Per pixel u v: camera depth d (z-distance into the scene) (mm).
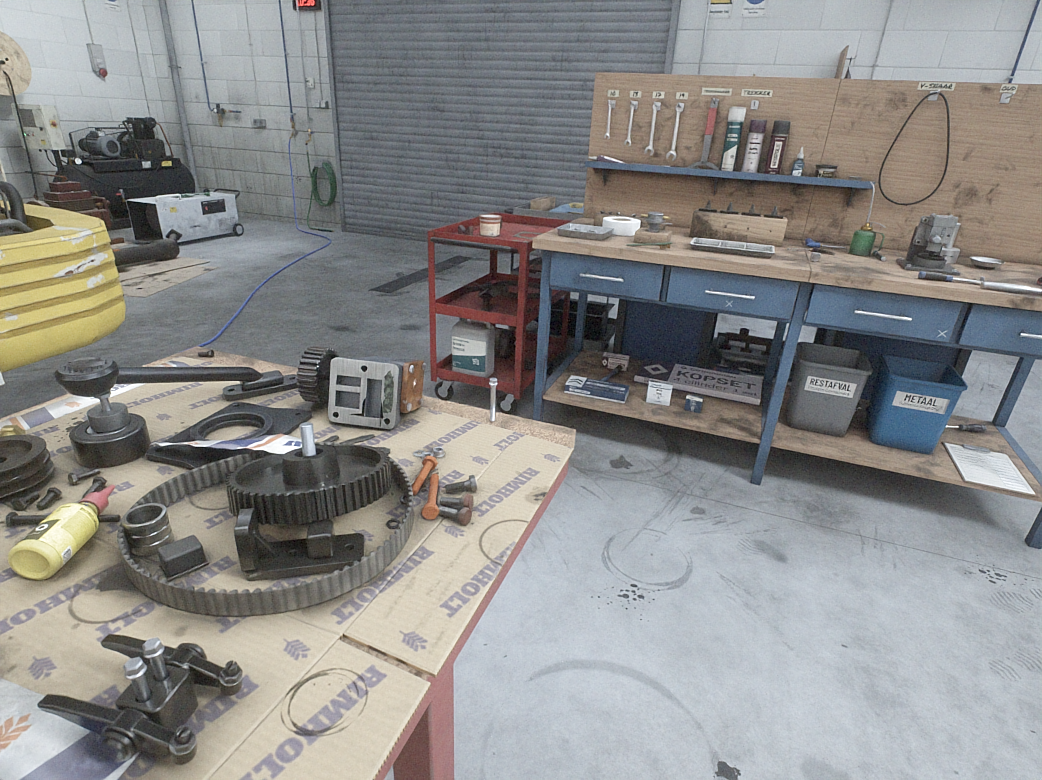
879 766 1323
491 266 3242
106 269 1948
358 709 435
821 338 3275
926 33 4461
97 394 688
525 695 1447
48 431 776
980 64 4417
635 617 1694
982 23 4326
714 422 2410
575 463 2448
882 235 2201
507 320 2559
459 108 5916
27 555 525
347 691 448
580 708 1422
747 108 2421
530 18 5371
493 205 6166
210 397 889
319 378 855
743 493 2303
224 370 841
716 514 2169
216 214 6135
